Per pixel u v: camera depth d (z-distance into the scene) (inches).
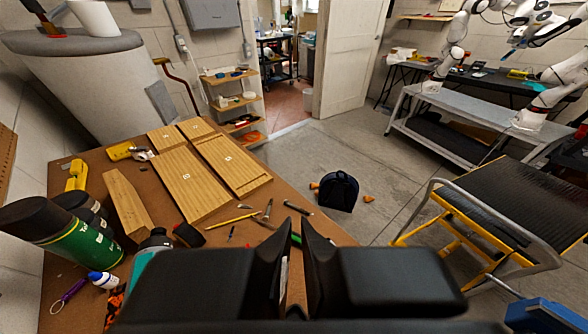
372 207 68.27
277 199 25.34
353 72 106.10
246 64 68.25
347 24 87.52
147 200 25.23
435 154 90.47
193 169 28.49
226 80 60.06
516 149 93.08
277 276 2.60
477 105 70.18
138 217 19.20
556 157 57.53
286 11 222.29
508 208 37.18
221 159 30.19
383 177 79.29
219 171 28.17
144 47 39.58
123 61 35.36
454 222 63.92
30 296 17.03
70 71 32.41
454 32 66.01
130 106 38.70
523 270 27.66
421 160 87.27
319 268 2.46
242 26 62.79
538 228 34.16
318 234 4.03
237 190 25.91
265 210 24.07
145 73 39.18
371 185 76.02
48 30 32.15
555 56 76.96
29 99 39.29
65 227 14.87
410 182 77.22
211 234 21.69
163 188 26.76
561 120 82.70
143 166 30.11
